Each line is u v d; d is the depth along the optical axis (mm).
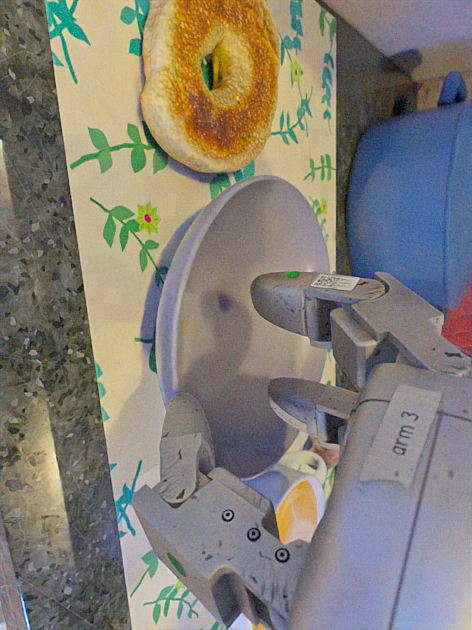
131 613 237
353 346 132
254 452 259
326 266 298
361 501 85
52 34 168
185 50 194
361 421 99
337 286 153
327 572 81
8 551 190
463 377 106
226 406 268
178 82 195
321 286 155
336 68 391
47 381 182
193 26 196
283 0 304
